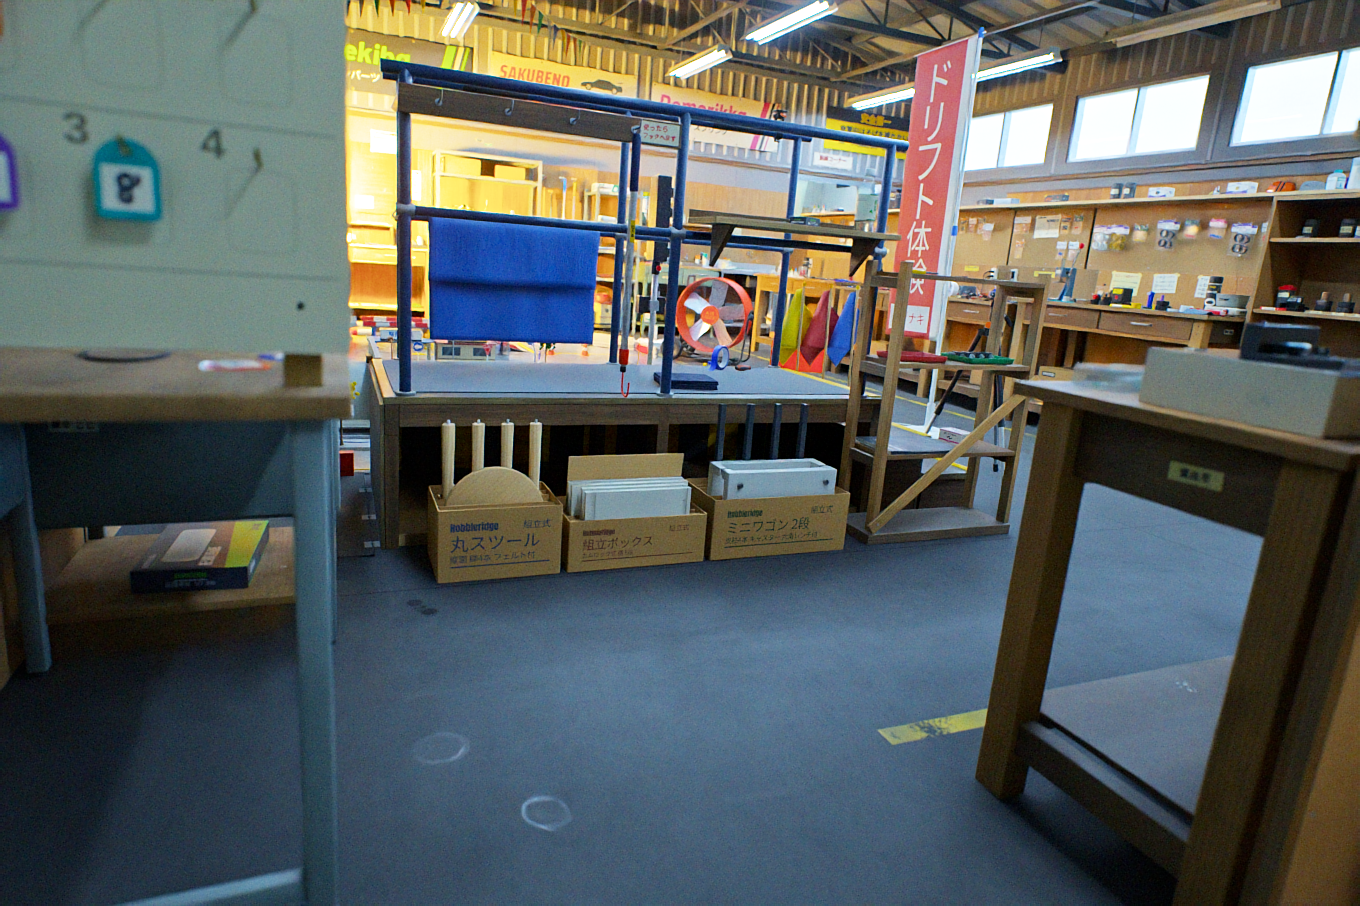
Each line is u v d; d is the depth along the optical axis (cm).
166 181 70.0
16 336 68.5
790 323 347.4
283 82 71.6
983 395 293.3
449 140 852.1
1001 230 602.8
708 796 133.5
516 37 853.6
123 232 69.7
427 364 280.3
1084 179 863.1
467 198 872.6
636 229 237.4
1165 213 483.7
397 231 275.9
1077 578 247.9
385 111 822.6
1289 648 95.5
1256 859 96.6
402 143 207.9
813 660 182.9
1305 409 95.7
